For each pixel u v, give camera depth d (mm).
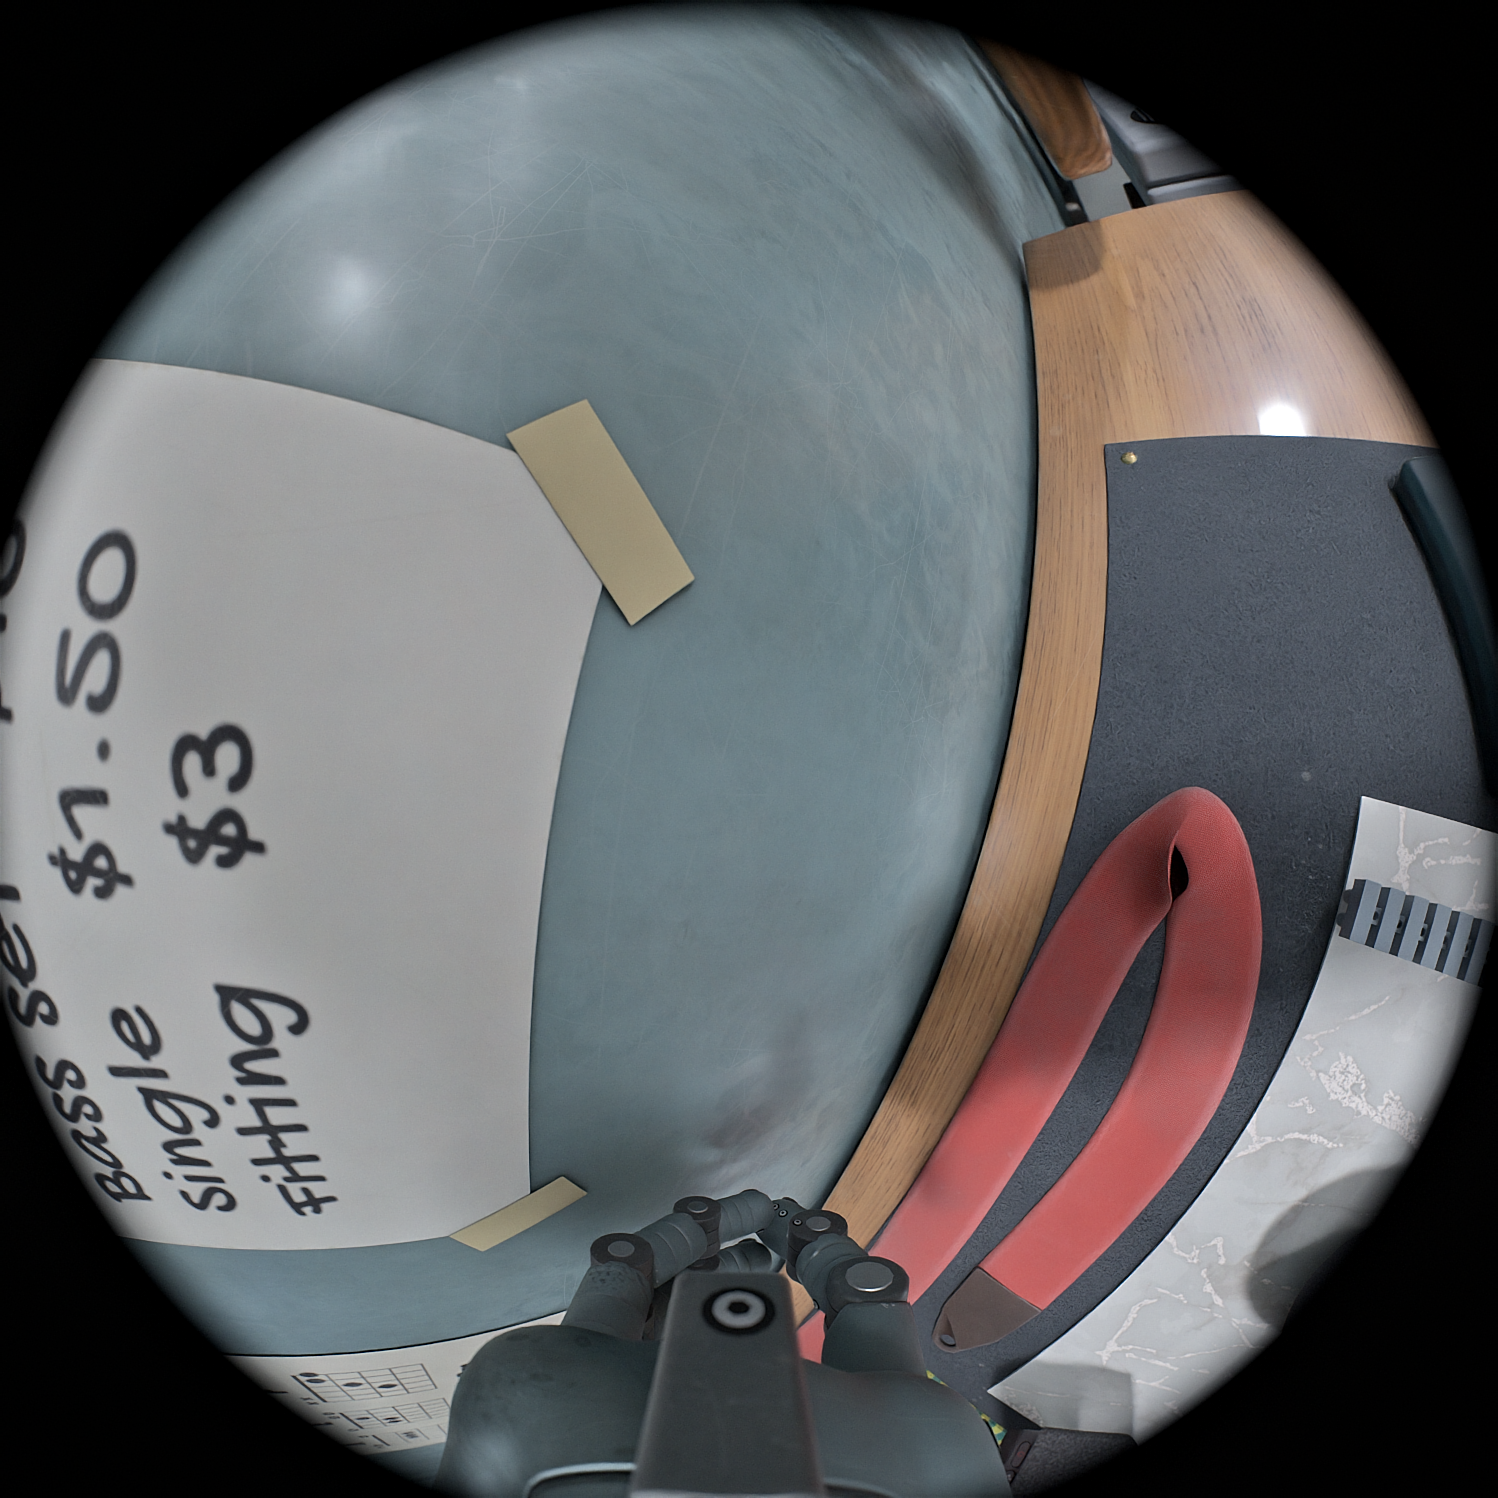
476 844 74
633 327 67
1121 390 155
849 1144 238
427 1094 71
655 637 90
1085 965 159
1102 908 159
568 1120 98
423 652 62
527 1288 95
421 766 65
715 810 109
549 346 59
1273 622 104
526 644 73
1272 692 106
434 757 66
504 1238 86
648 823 98
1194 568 134
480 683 69
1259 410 90
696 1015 120
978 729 203
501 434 60
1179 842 125
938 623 160
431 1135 72
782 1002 145
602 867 93
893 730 152
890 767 155
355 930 60
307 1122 52
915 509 139
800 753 124
